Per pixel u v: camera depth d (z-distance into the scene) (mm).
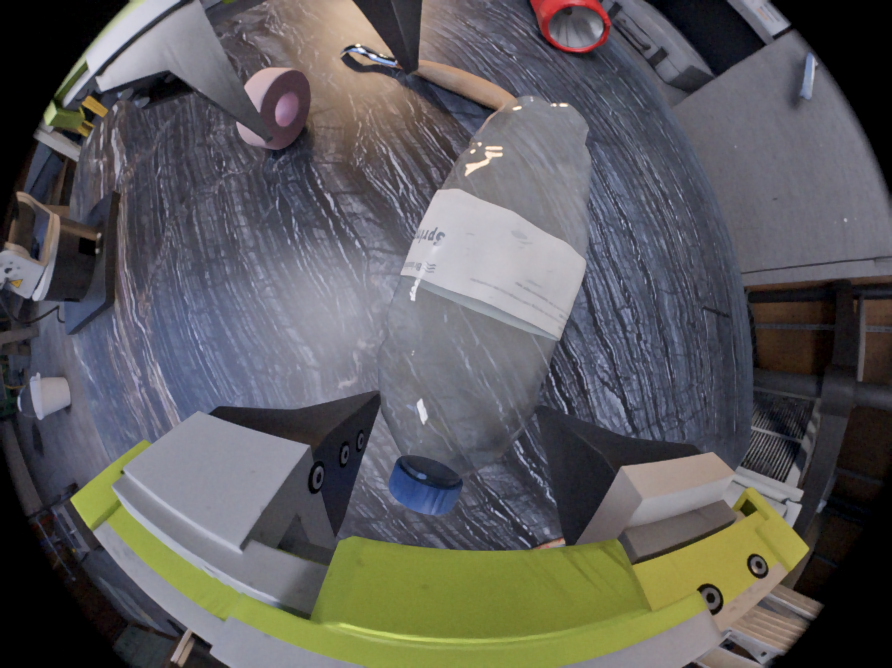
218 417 53
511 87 204
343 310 188
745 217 319
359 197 187
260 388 178
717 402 275
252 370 177
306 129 174
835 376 134
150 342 154
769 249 289
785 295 425
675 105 327
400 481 95
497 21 199
